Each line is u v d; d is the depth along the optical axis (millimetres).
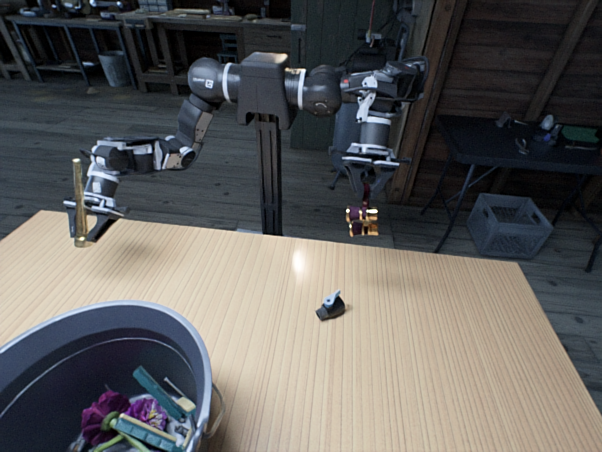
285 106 813
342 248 930
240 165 2888
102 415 499
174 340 478
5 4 4251
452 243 2163
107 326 487
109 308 480
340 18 2464
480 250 2075
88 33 4612
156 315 481
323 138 3097
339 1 2396
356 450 540
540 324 752
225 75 807
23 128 3322
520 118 2075
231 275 833
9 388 423
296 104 820
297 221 2284
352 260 893
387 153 602
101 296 765
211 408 582
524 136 1764
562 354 694
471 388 629
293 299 780
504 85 1962
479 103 2044
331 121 2984
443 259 911
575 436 570
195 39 4511
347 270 863
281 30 3731
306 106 817
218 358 656
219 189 2569
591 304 1800
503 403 609
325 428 564
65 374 487
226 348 674
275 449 537
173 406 551
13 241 899
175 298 769
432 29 1745
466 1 1653
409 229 2263
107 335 495
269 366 647
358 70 2044
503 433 569
